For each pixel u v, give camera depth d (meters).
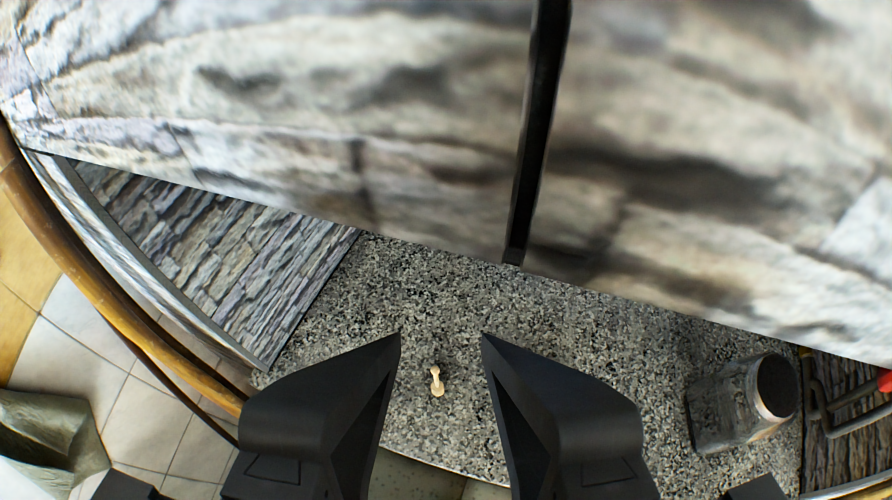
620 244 0.078
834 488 0.293
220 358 0.856
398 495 1.270
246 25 0.060
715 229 0.064
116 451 0.514
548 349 0.599
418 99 0.066
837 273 0.055
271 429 0.065
